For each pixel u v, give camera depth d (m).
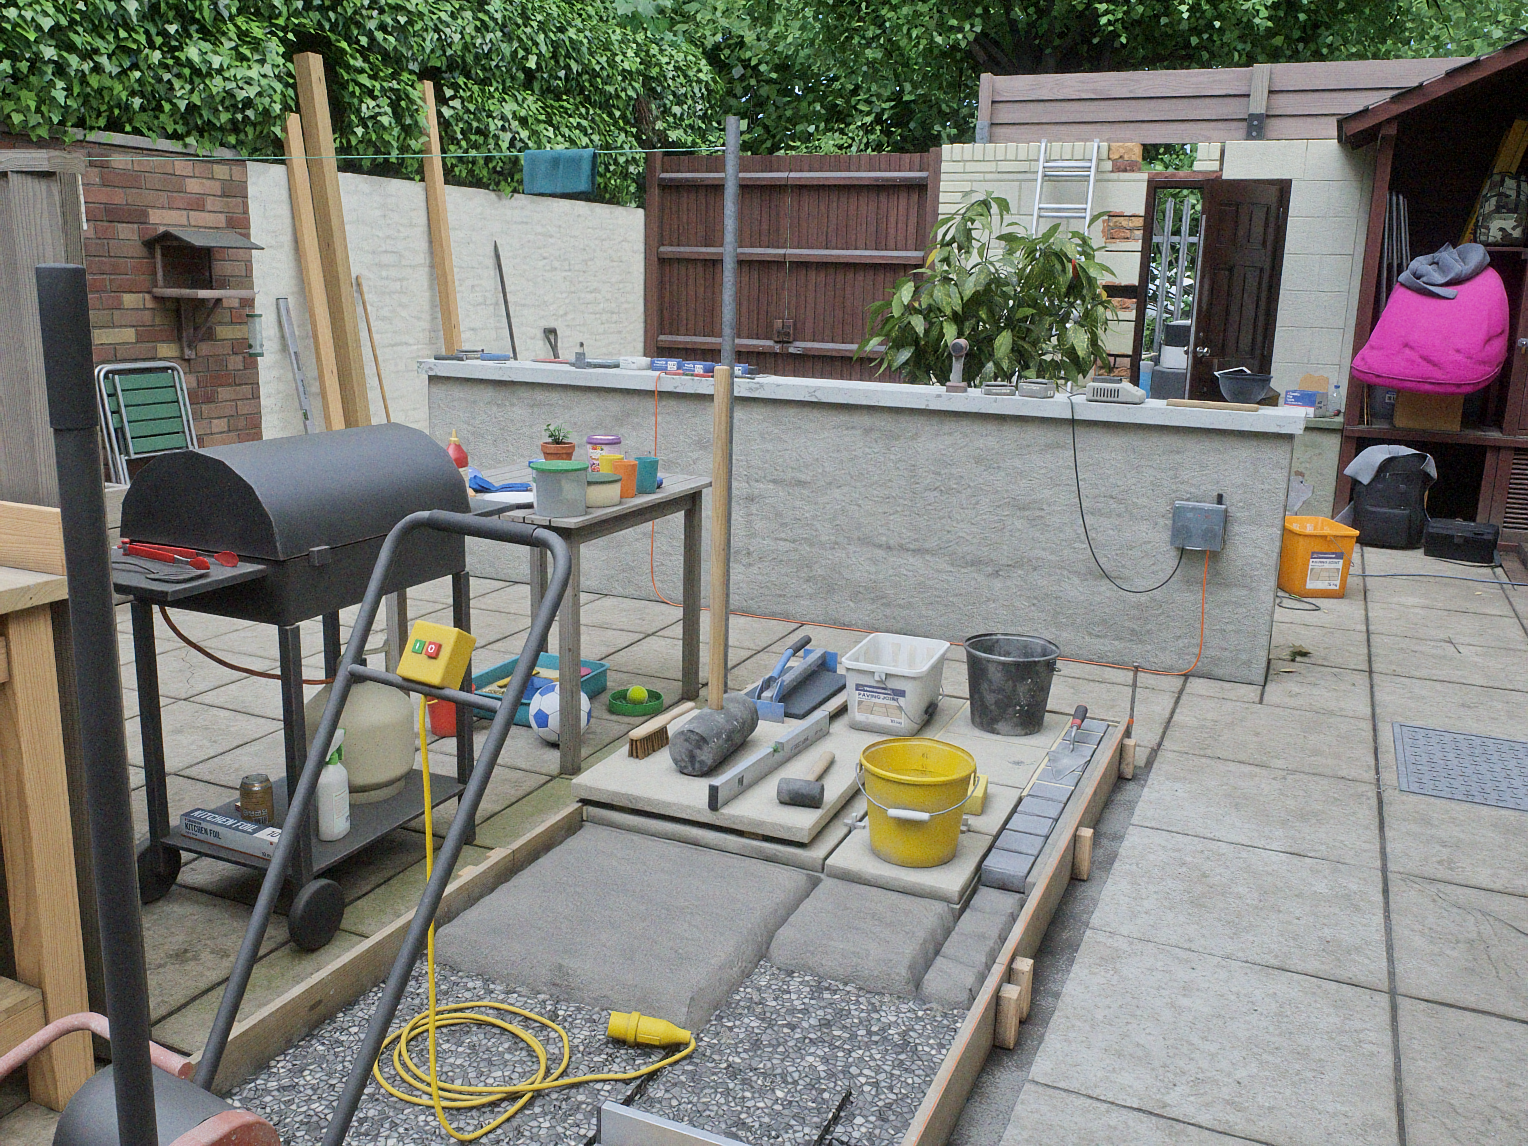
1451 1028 2.448
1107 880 3.025
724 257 3.905
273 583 2.459
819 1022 2.335
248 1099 2.047
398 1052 2.167
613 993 2.356
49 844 2.013
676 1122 1.898
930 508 4.900
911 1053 2.247
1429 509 8.066
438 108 7.578
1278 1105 2.201
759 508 5.190
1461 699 4.446
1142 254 8.488
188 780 3.438
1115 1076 2.268
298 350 6.639
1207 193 7.630
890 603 5.042
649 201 9.831
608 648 4.756
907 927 2.566
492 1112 2.031
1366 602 5.830
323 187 6.654
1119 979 2.588
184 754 3.624
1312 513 7.806
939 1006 2.388
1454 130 7.630
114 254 5.678
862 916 2.602
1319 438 7.711
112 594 2.033
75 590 1.115
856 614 5.107
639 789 2.999
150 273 5.861
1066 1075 2.267
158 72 5.644
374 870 2.958
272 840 2.637
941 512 4.885
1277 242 8.199
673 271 9.931
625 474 3.682
